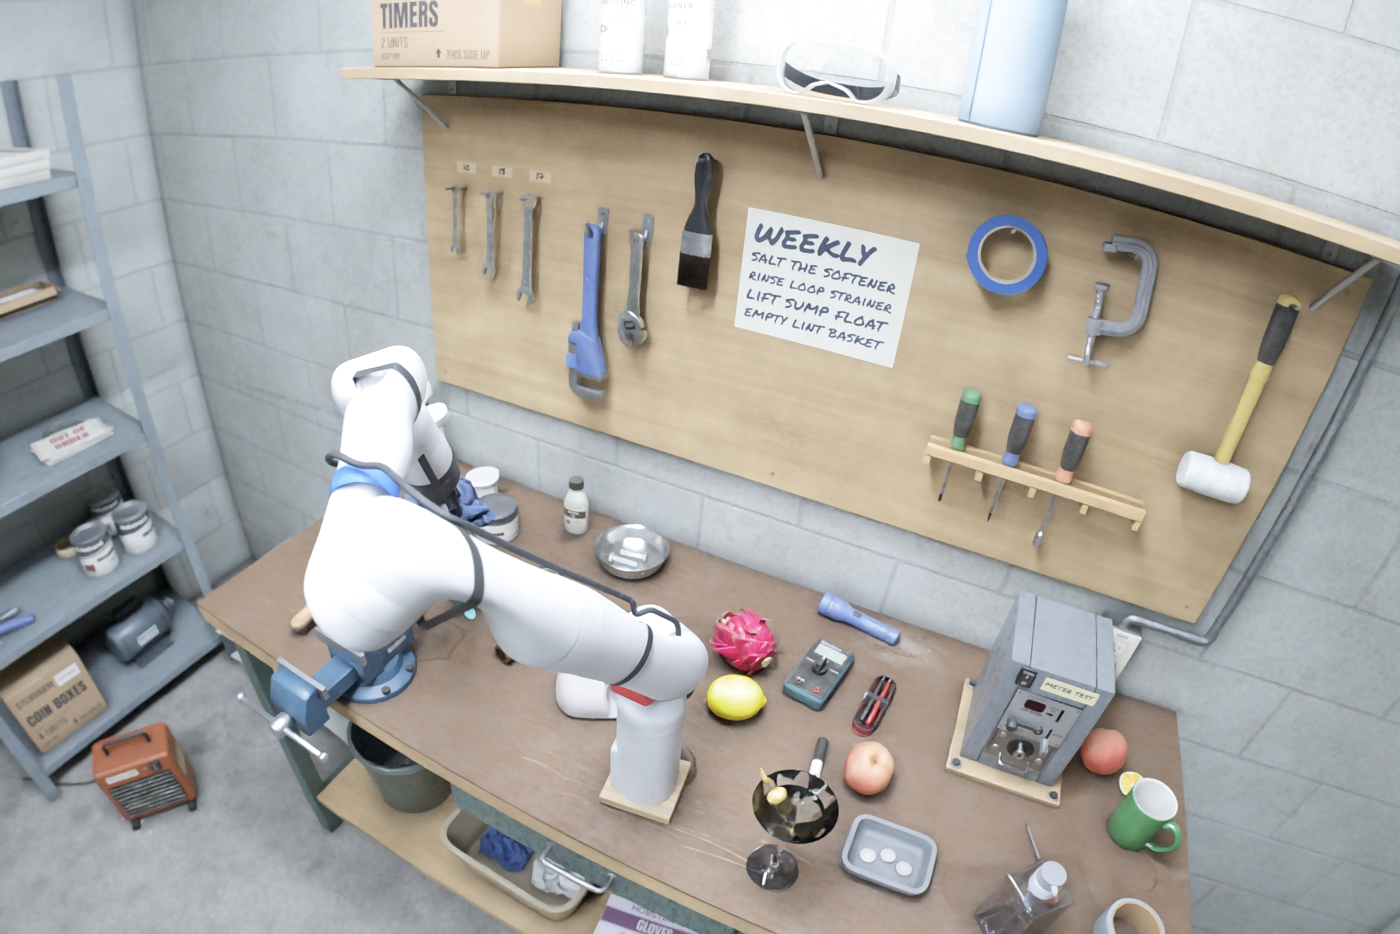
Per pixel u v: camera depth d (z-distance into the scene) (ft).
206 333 6.664
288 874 5.218
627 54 3.115
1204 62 2.478
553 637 2.058
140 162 5.694
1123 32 2.574
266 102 4.843
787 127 3.426
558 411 4.907
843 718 3.843
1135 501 3.318
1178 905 2.854
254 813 5.633
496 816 3.531
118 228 5.723
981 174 3.094
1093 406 3.355
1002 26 2.365
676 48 3.041
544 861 3.310
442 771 3.385
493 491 5.117
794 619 4.497
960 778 3.524
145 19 5.013
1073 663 3.172
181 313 6.680
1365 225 2.442
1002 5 2.332
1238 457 3.111
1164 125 2.678
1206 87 2.522
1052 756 3.340
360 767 5.640
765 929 2.800
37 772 5.049
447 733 3.512
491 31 3.176
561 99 3.872
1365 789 3.546
